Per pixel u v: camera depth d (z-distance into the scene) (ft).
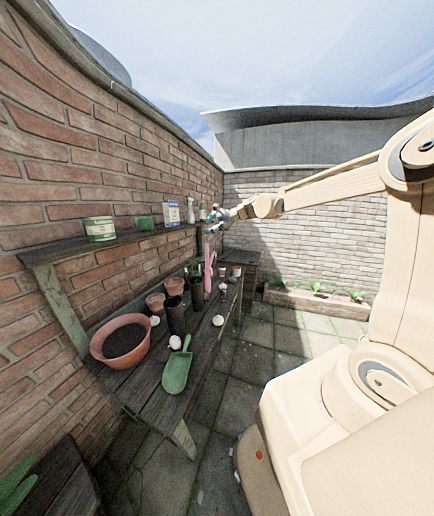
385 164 0.500
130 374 1.410
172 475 1.743
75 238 1.537
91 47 5.140
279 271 6.807
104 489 1.639
